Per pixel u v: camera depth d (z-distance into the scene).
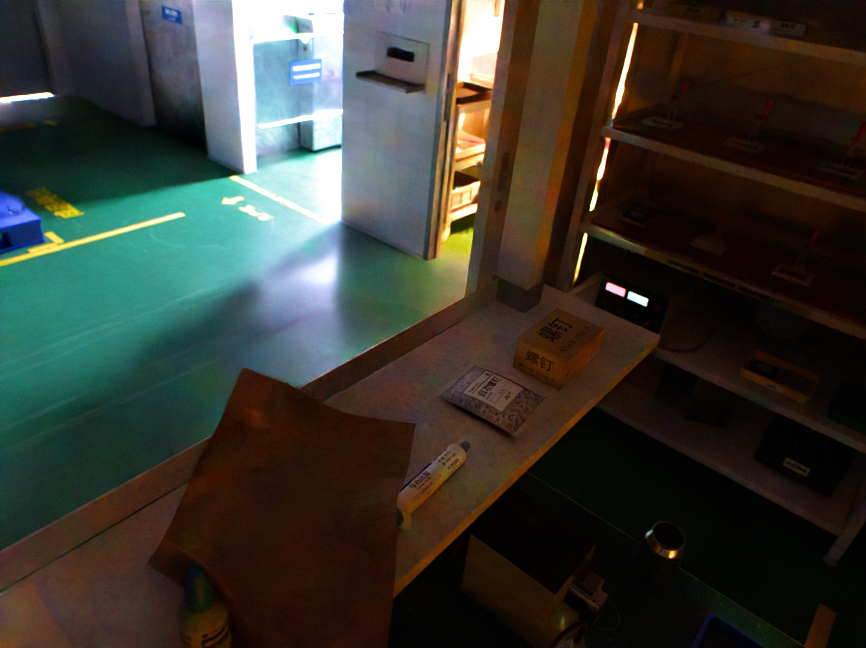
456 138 3.508
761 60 2.237
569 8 0.780
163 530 0.602
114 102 5.408
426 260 3.676
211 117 4.556
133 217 3.792
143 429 2.330
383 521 0.609
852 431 1.938
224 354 2.753
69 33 5.474
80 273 3.202
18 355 2.617
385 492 0.632
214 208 4.007
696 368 2.155
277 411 0.708
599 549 1.147
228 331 2.899
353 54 3.461
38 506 2.004
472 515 0.658
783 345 2.326
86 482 2.101
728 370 2.155
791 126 2.252
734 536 2.167
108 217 3.761
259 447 0.686
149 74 5.072
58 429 2.290
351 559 0.590
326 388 0.773
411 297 3.309
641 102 2.559
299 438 0.715
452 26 3.012
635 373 2.553
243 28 4.078
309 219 4.002
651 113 2.222
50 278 3.136
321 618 0.541
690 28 1.784
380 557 0.589
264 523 0.618
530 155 0.892
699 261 2.041
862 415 1.997
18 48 5.389
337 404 0.777
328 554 0.594
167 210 3.918
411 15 3.123
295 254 3.590
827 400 2.062
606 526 1.193
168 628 0.523
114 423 2.341
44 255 3.319
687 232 2.228
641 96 2.551
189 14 4.443
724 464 2.244
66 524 0.560
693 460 2.466
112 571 0.561
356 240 3.813
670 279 2.340
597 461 2.412
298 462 0.689
